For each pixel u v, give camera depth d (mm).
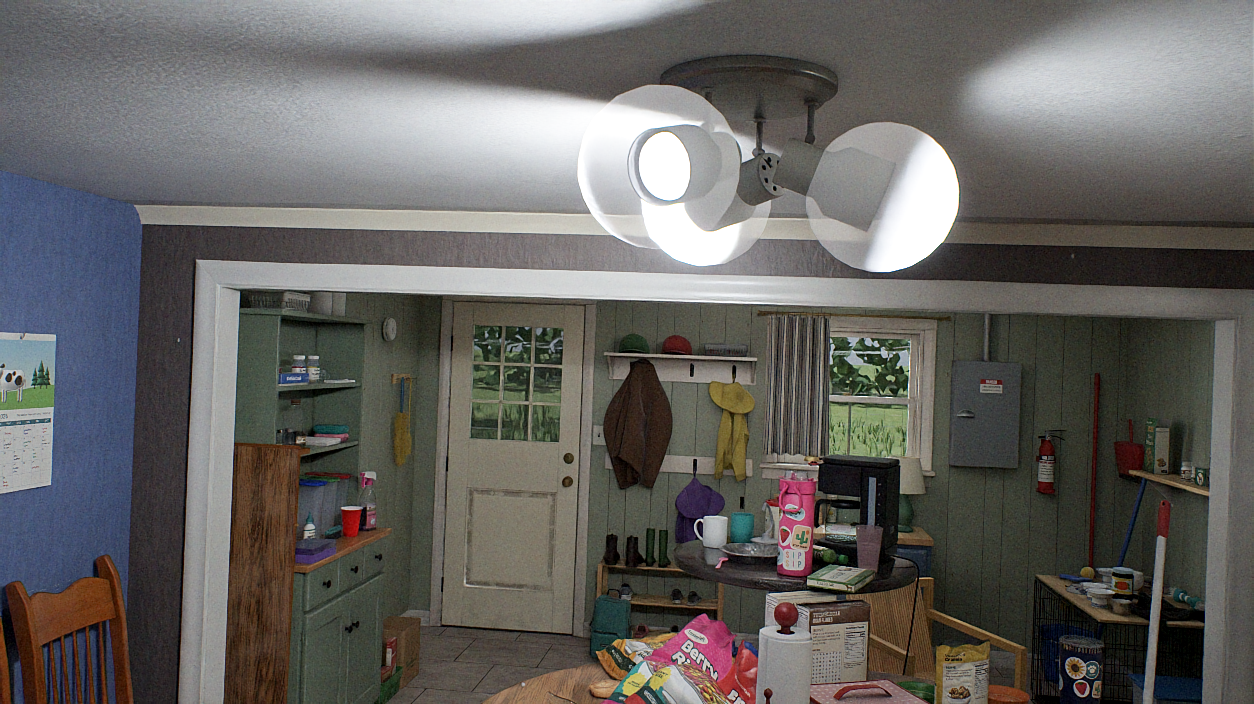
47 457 2922
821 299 3072
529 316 6118
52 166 2630
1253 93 1547
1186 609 4439
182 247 3335
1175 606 4590
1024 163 2125
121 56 1584
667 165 1312
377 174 2562
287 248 3291
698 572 3039
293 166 2494
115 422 3252
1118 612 4390
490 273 3190
